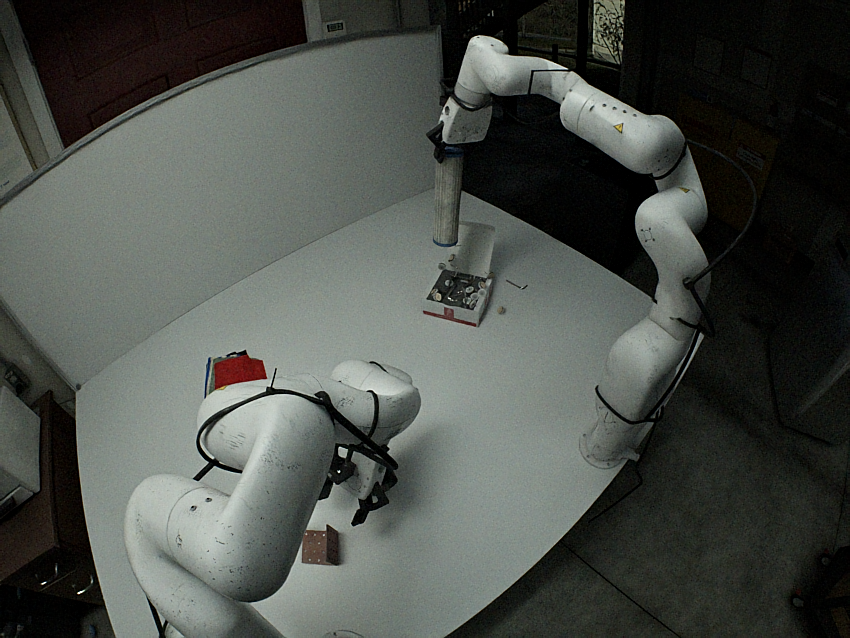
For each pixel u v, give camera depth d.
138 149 0.768
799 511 0.925
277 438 0.251
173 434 0.833
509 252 1.285
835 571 0.565
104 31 0.512
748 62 1.782
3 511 0.457
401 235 1.396
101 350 0.973
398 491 0.738
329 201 1.360
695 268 0.373
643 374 0.446
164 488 0.229
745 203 2.381
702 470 1.268
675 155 0.395
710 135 2.354
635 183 1.677
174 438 0.824
